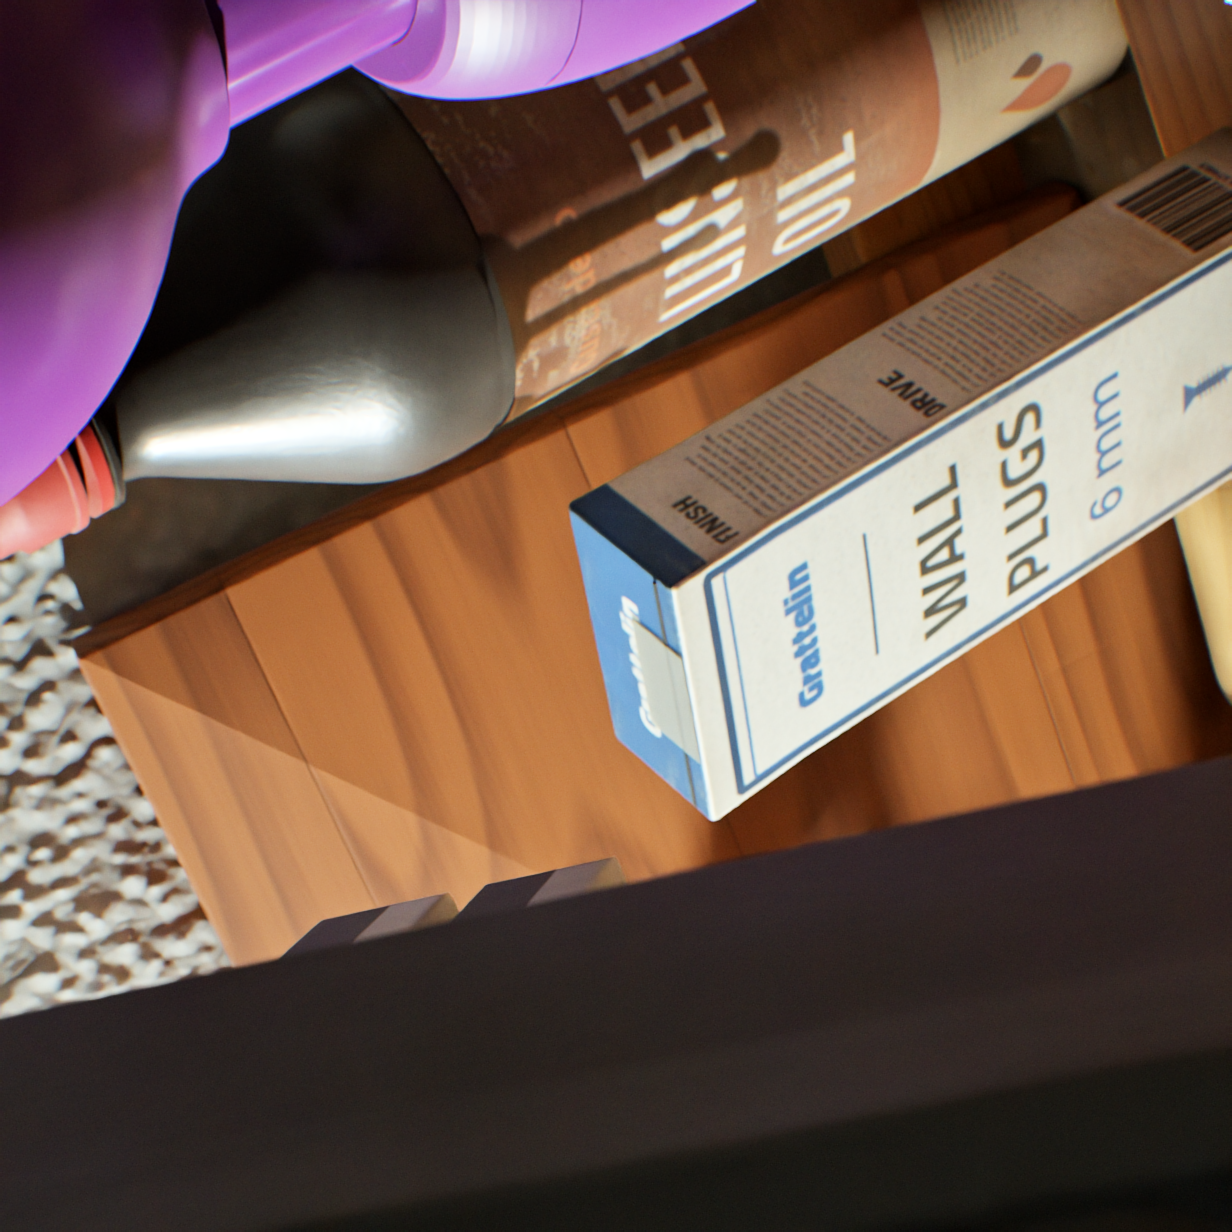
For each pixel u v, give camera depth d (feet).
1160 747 2.131
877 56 1.571
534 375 1.561
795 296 1.951
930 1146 0.222
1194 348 1.495
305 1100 0.262
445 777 1.988
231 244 1.472
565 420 1.910
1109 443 1.496
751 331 1.923
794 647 1.439
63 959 1.980
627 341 1.602
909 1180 0.222
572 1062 0.253
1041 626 2.063
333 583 1.910
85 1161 0.263
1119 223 1.489
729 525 1.381
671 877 0.295
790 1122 0.228
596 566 1.417
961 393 1.418
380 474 1.578
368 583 1.917
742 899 0.282
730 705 1.433
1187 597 2.086
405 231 1.469
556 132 1.497
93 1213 0.250
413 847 2.003
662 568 1.366
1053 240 1.488
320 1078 0.267
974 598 1.504
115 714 1.906
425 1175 0.238
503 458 1.906
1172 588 2.079
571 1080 0.249
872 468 1.398
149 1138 0.264
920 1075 0.230
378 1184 0.239
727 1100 0.236
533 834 2.023
